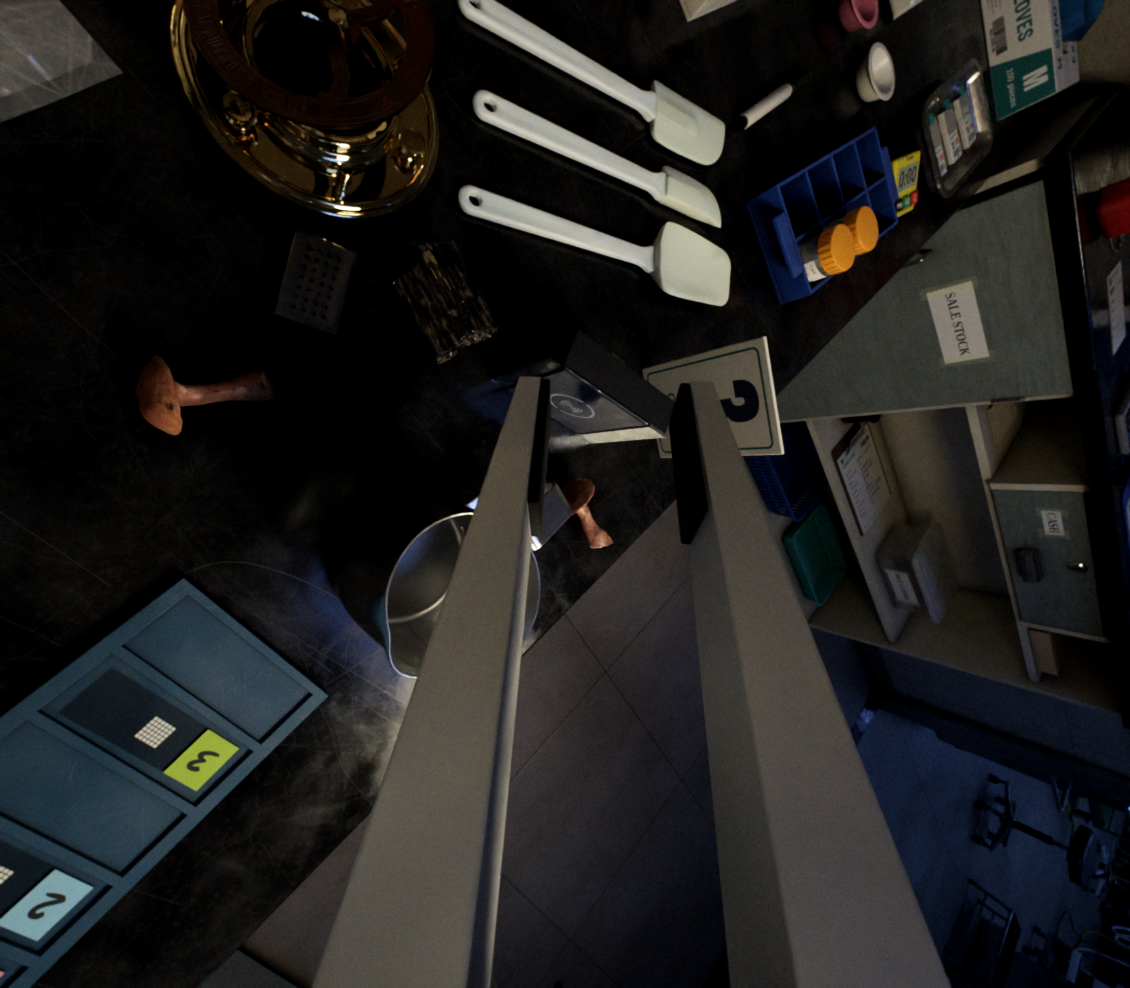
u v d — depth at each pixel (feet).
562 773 4.691
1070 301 2.595
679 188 1.301
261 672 0.859
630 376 0.960
